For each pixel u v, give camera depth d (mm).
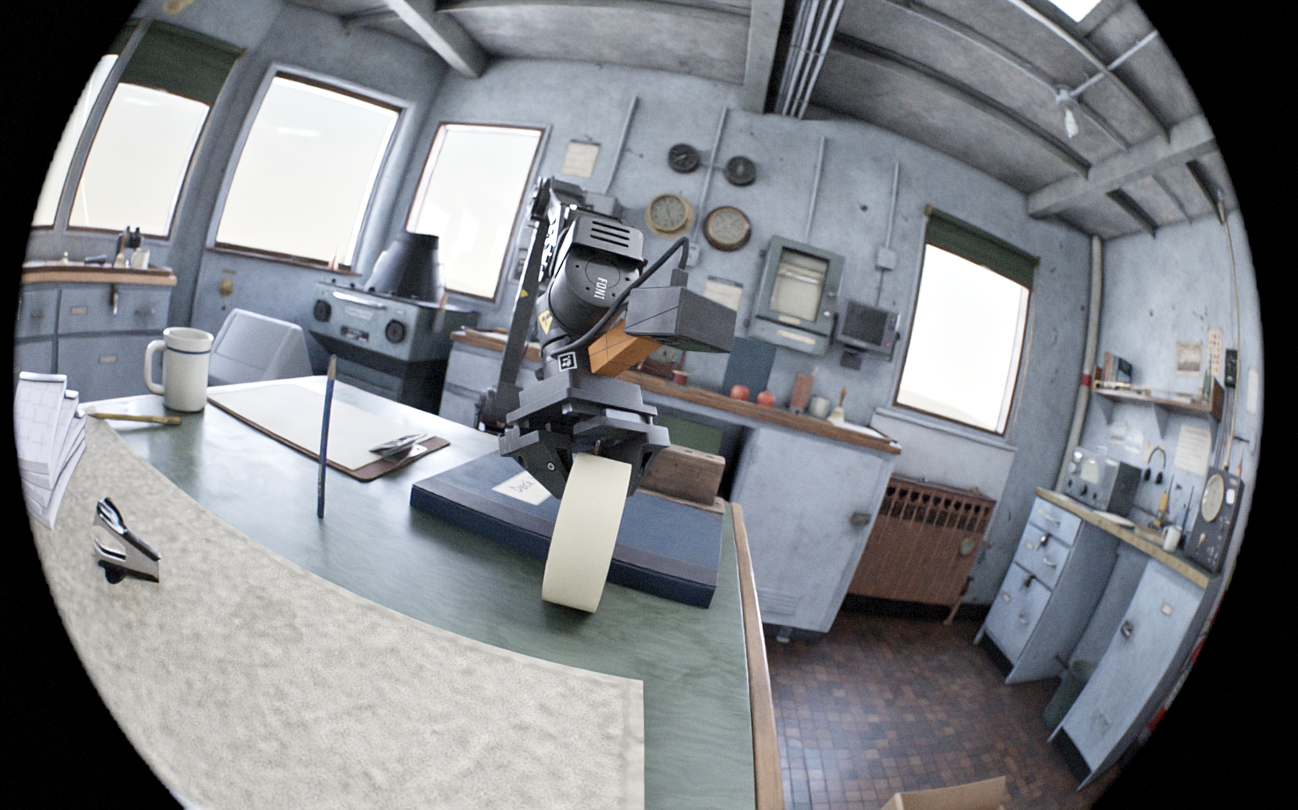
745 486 1863
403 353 1869
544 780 176
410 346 1865
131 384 1109
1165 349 1277
